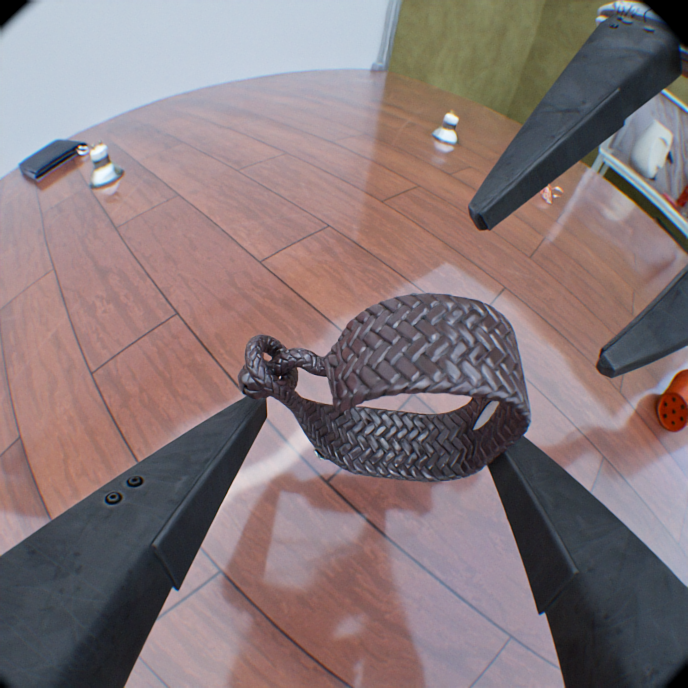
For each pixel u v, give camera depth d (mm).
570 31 1136
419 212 299
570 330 241
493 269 266
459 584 134
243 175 307
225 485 74
